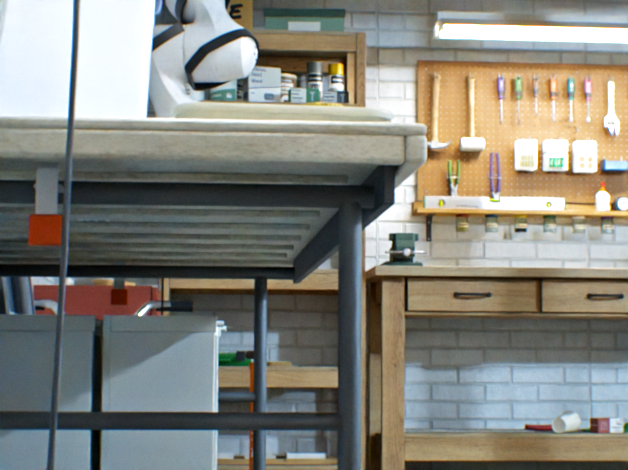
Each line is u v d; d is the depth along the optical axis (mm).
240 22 5892
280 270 2822
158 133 1433
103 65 2120
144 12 2159
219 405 6082
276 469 5599
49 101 2072
